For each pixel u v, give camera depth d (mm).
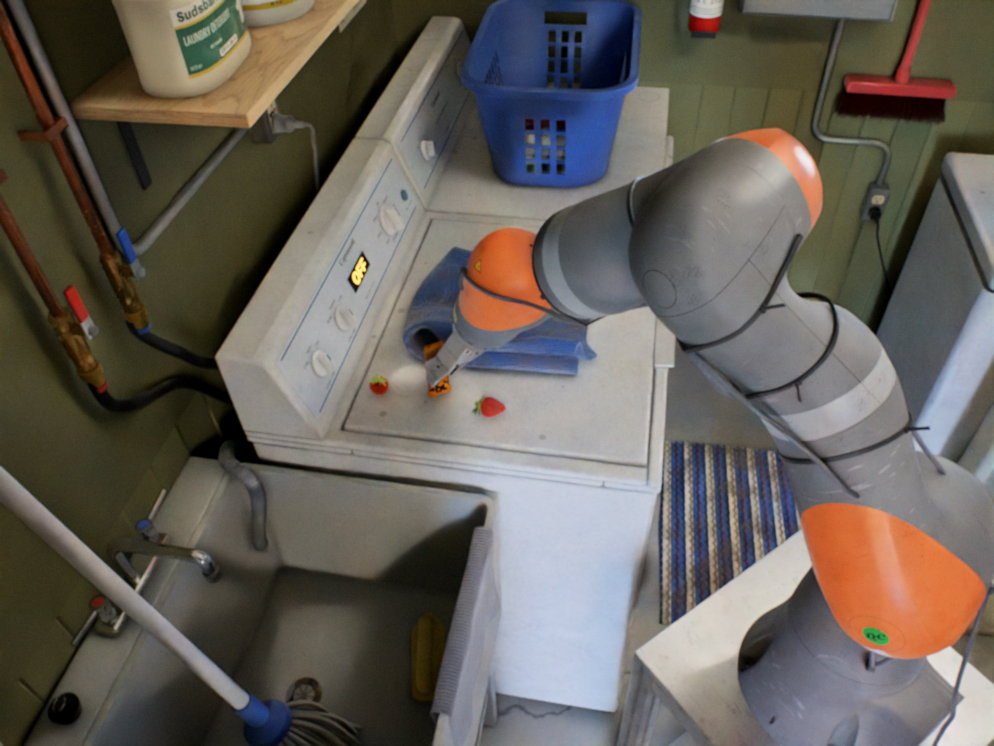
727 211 661
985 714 1062
